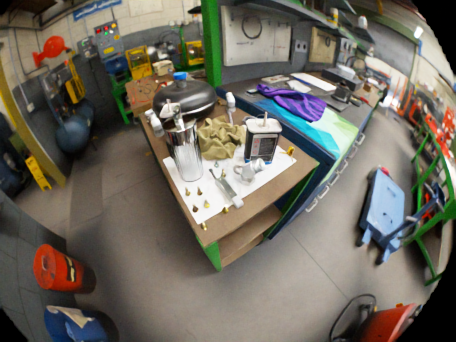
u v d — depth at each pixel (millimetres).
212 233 269
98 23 1398
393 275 422
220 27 535
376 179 993
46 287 324
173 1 1766
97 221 1145
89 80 1969
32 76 839
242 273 854
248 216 287
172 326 597
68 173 1550
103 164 1675
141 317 620
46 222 1063
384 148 1517
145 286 794
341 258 771
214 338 536
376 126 1953
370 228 743
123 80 2206
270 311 637
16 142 1120
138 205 1268
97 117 2476
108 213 1208
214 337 542
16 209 469
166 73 1003
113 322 537
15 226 394
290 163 371
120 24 1638
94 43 1403
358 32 1151
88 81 1967
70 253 882
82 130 1507
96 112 2407
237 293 760
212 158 384
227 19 491
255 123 319
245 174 314
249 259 917
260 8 524
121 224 1136
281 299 683
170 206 1253
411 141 1592
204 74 1104
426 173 598
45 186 1458
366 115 522
